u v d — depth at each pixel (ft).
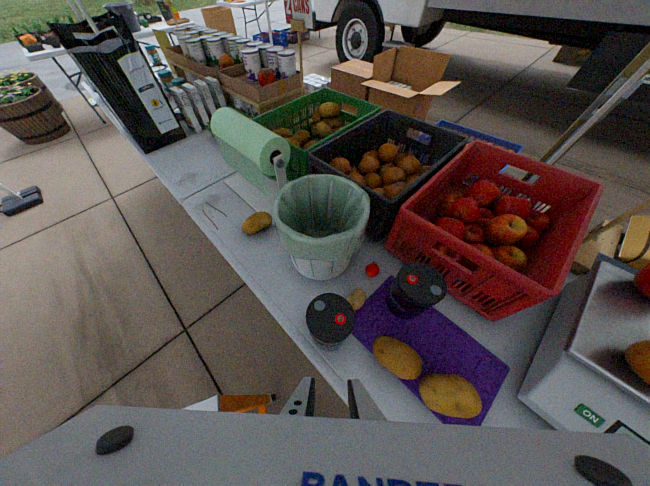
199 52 3.642
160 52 15.730
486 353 1.494
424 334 1.583
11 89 8.105
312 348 1.572
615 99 3.644
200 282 4.618
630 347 1.108
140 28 8.608
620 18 5.108
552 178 1.826
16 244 5.481
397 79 5.841
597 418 1.122
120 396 3.479
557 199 1.880
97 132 8.853
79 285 4.706
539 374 1.286
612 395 1.126
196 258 4.985
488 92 9.423
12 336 4.121
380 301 1.741
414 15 8.261
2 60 16.401
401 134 2.569
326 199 1.873
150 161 3.100
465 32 15.245
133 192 6.488
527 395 1.258
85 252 5.232
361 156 2.749
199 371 3.637
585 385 1.166
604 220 4.639
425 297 1.336
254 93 2.894
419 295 1.345
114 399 3.459
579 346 1.192
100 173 7.142
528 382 1.313
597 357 1.158
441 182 2.035
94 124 9.297
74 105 10.628
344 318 1.281
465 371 1.438
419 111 5.371
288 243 1.569
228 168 2.917
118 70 2.557
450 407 1.215
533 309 1.664
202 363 3.708
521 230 1.643
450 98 9.244
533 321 1.613
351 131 2.297
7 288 4.742
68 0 3.836
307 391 0.335
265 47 3.133
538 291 1.206
